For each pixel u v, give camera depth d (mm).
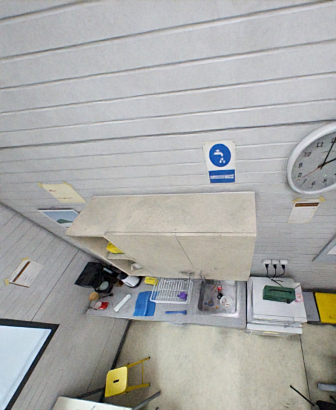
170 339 2337
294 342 2159
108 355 2113
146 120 621
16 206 1163
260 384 1961
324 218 994
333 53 443
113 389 1719
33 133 701
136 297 1795
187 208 842
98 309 1764
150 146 706
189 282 1827
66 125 663
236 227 736
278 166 733
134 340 2380
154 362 2201
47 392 1442
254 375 2013
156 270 1182
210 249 837
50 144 744
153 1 398
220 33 430
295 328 1523
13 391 1228
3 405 1187
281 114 569
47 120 652
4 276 1162
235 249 814
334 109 544
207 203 847
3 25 451
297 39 428
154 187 901
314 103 536
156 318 1646
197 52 462
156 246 860
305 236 1169
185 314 1625
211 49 455
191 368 2121
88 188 951
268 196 885
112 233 801
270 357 2097
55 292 1487
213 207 825
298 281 1959
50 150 763
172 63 486
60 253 1522
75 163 812
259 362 2080
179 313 1650
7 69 529
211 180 827
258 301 1432
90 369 1859
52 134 698
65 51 483
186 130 639
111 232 806
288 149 667
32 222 1311
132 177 858
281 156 694
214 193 887
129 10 412
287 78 493
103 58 489
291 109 554
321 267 1578
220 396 1939
